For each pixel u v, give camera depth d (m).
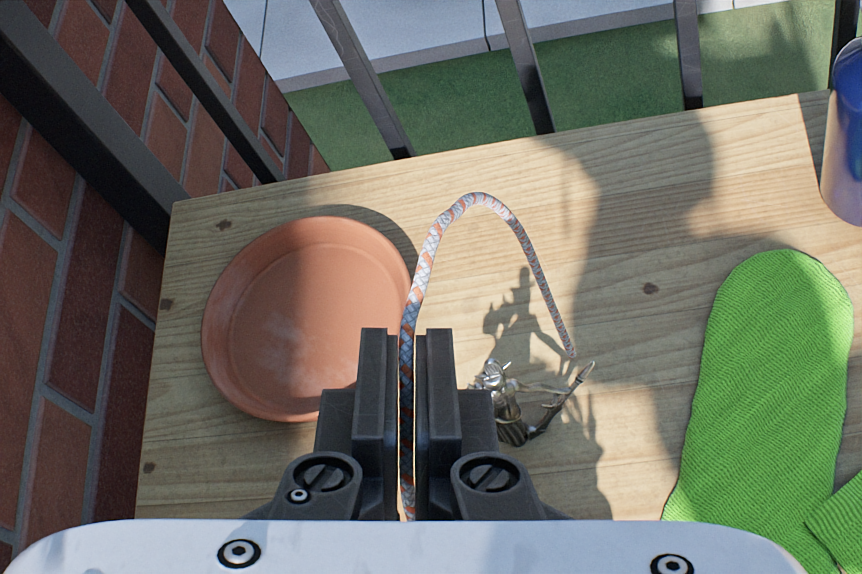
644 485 0.494
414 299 0.183
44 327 0.658
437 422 0.151
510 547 0.106
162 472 0.578
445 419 0.152
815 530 0.445
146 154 0.734
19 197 0.643
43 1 0.697
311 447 0.559
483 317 0.569
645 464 0.499
